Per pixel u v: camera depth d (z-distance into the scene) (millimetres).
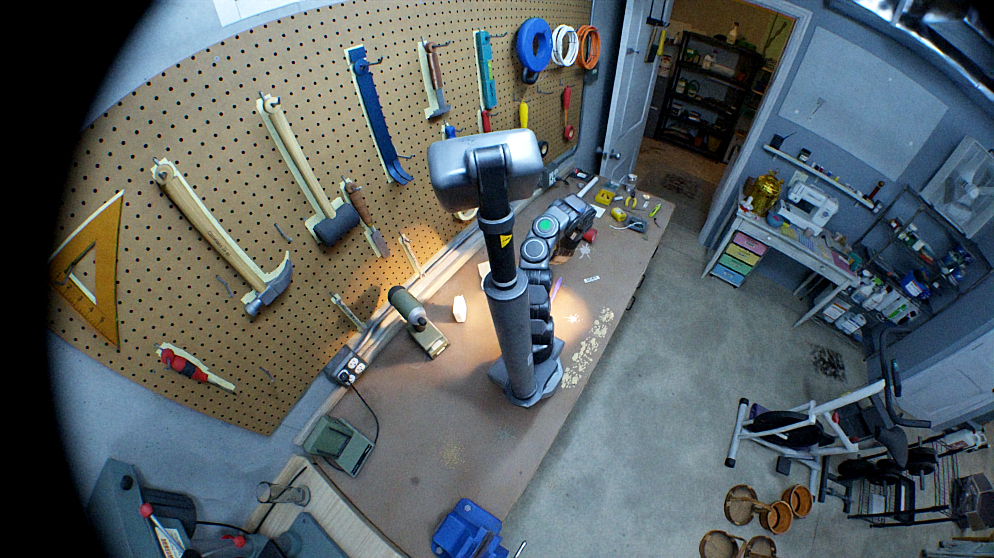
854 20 741
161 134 154
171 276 244
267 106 265
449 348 879
